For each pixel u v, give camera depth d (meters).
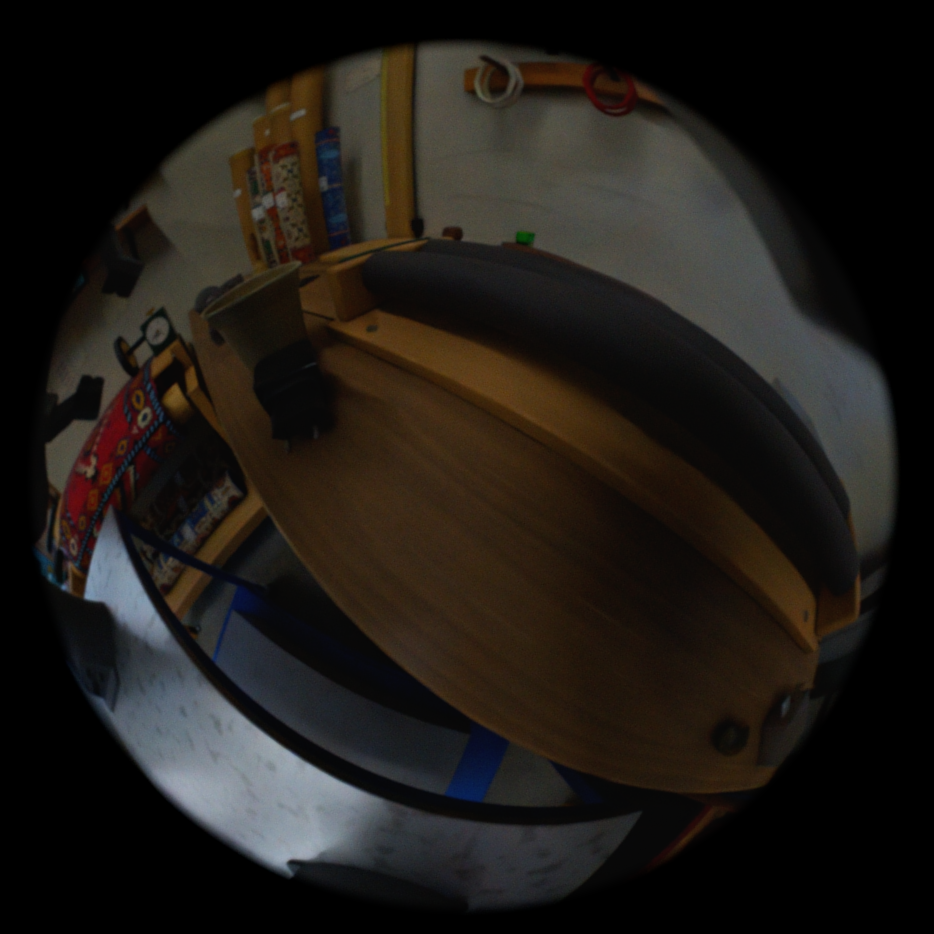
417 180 0.359
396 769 0.324
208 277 0.524
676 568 0.108
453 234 0.272
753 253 0.118
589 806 0.088
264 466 0.138
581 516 0.125
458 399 0.167
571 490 0.133
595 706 0.076
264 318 0.135
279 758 0.092
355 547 0.115
